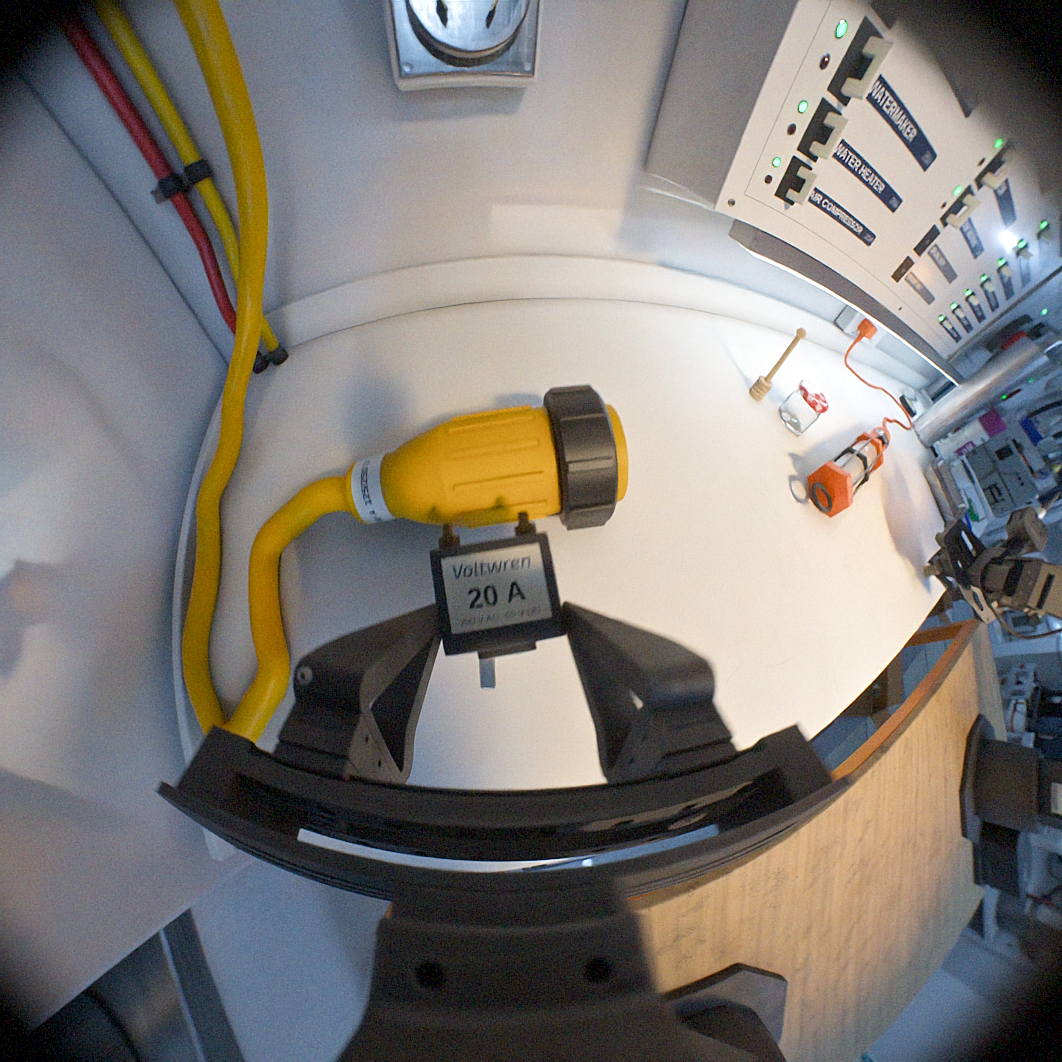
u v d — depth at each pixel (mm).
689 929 106
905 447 346
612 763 88
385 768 71
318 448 244
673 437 268
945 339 194
